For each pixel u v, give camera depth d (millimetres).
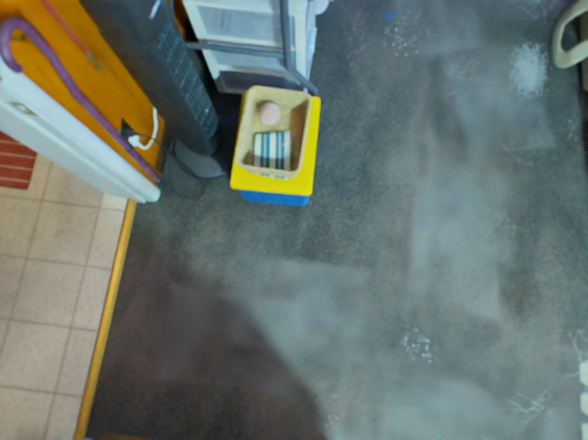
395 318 1640
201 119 1430
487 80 1832
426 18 1897
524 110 1802
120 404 1595
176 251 1707
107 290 1679
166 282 1683
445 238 1699
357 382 1596
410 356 1611
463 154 1768
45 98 990
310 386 1596
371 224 1715
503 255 1681
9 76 878
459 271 1672
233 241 1711
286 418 1575
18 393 1610
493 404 1573
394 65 1855
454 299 1651
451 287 1660
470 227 1706
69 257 1709
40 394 1607
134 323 1653
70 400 1601
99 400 1599
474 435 1553
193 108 1421
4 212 1751
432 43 1872
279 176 1485
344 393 1589
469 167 1756
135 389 1605
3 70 860
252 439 1563
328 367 1608
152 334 1644
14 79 892
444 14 1900
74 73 1109
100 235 1725
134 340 1640
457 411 1570
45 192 1766
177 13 1740
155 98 1265
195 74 1270
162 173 1762
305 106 1511
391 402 1580
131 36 959
